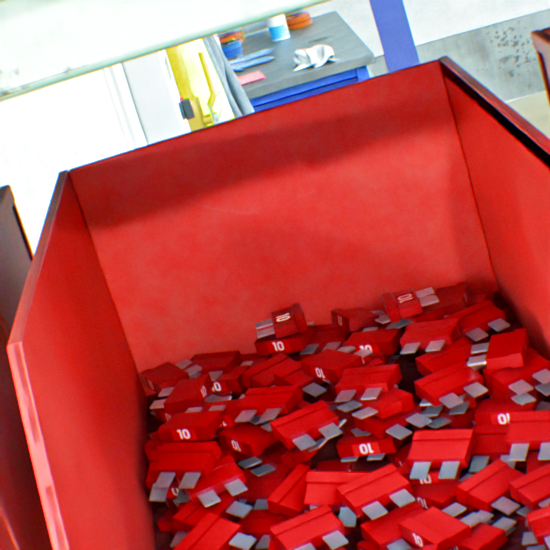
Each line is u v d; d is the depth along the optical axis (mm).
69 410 367
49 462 322
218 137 499
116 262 511
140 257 511
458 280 524
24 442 411
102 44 245
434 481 415
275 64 5608
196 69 3389
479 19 7428
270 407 452
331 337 506
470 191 514
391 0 7358
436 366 454
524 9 7428
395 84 499
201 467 429
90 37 244
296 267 517
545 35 487
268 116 498
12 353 332
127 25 244
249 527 425
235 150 501
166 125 2547
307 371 476
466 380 437
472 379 437
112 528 375
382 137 504
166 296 516
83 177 499
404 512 400
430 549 365
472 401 443
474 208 516
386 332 486
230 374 498
